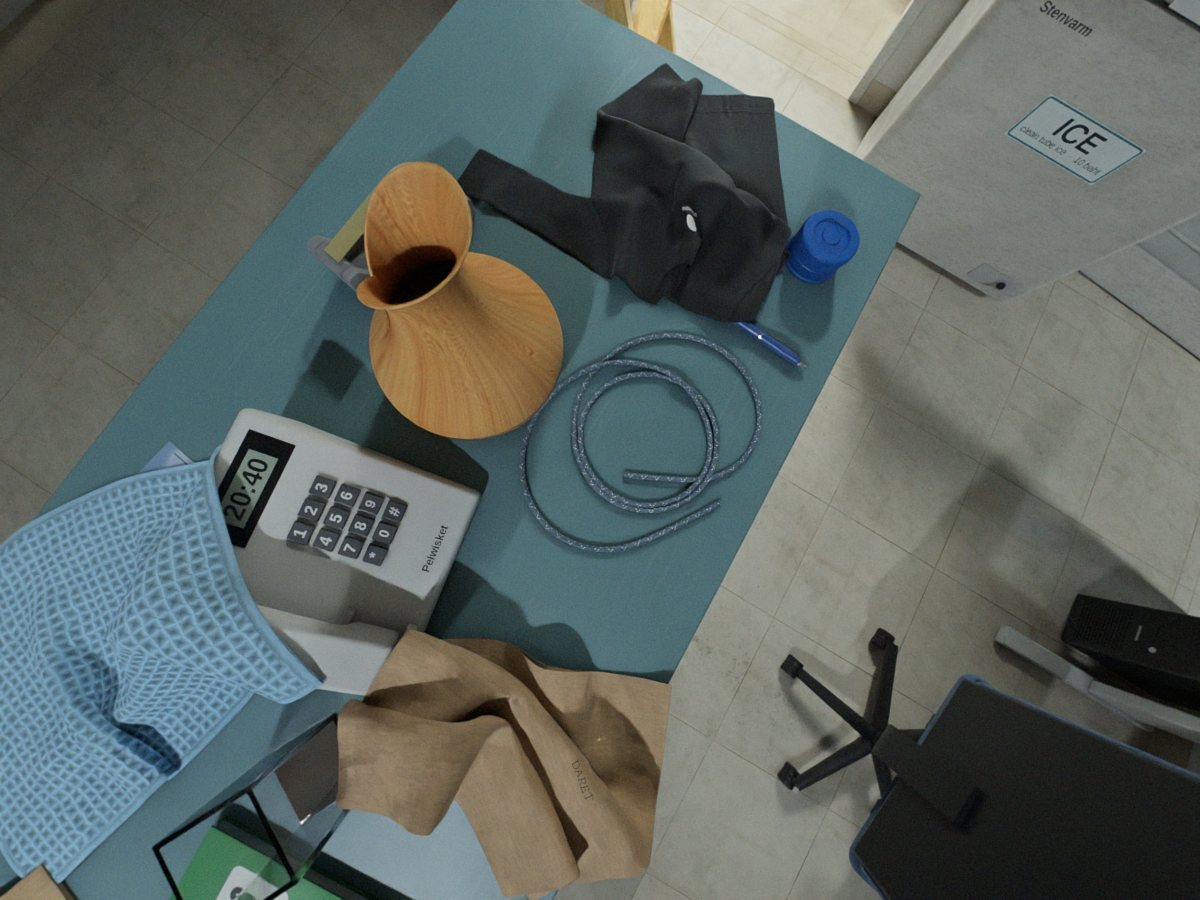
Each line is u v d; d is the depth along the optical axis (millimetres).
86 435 1236
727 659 1251
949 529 1349
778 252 446
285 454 335
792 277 454
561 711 353
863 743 1132
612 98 474
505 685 344
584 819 326
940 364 1433
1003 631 1284
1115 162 960
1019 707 690
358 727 307
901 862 674
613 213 443
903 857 676
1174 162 905
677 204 430
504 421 345
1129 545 1378
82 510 375
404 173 219
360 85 1460
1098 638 1220
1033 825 570
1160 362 1487
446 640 361
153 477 383
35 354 1261
